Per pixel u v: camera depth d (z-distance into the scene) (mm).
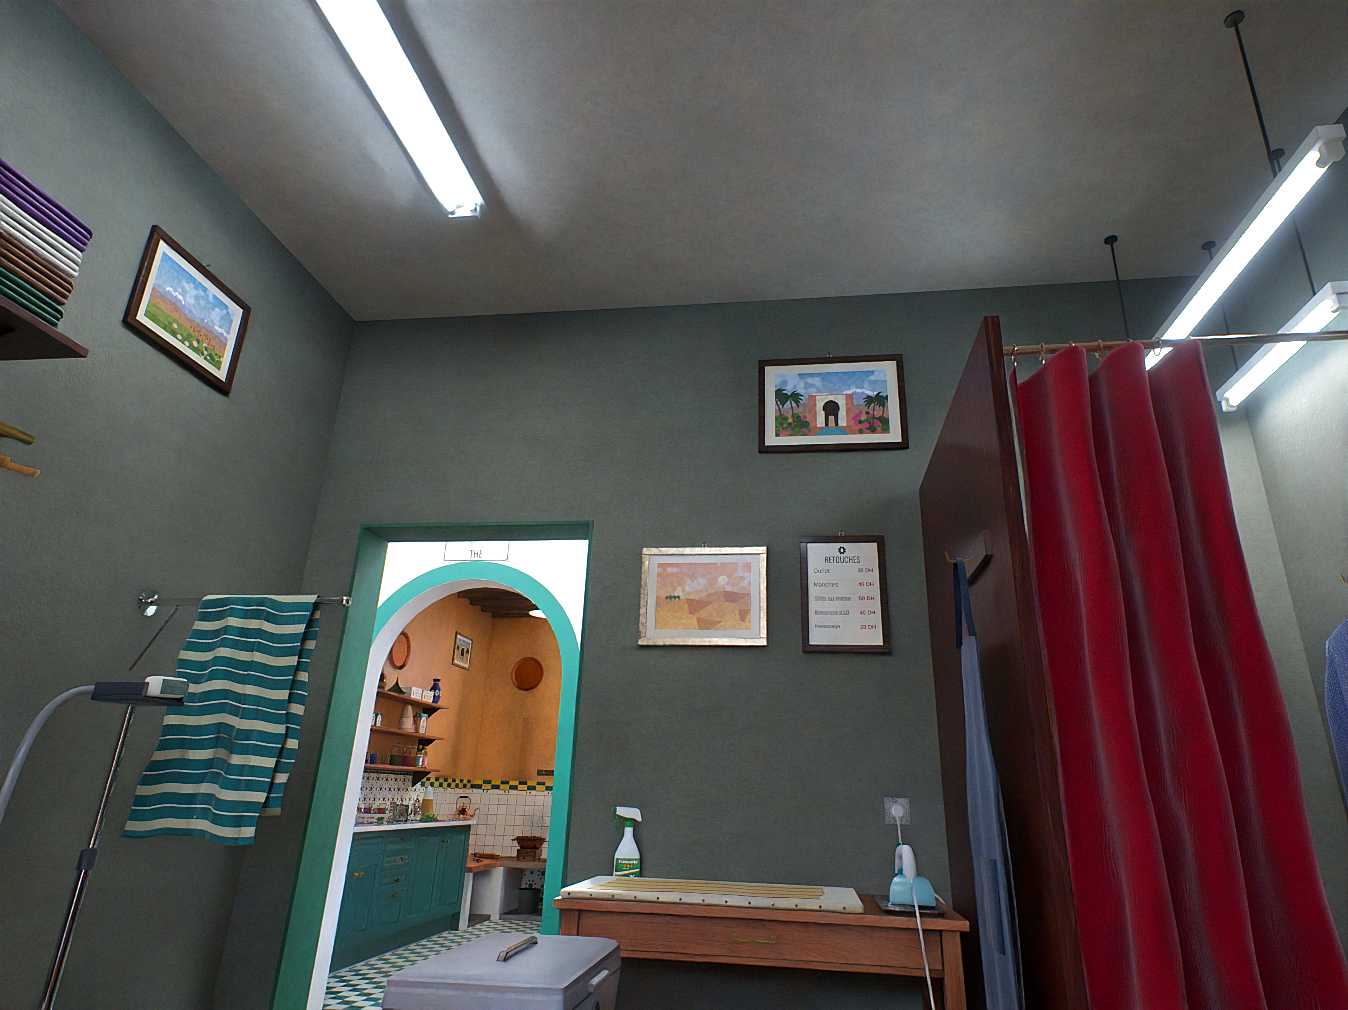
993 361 1849
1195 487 1674
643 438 3168
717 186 2710
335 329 3410
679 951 2080
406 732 6807
